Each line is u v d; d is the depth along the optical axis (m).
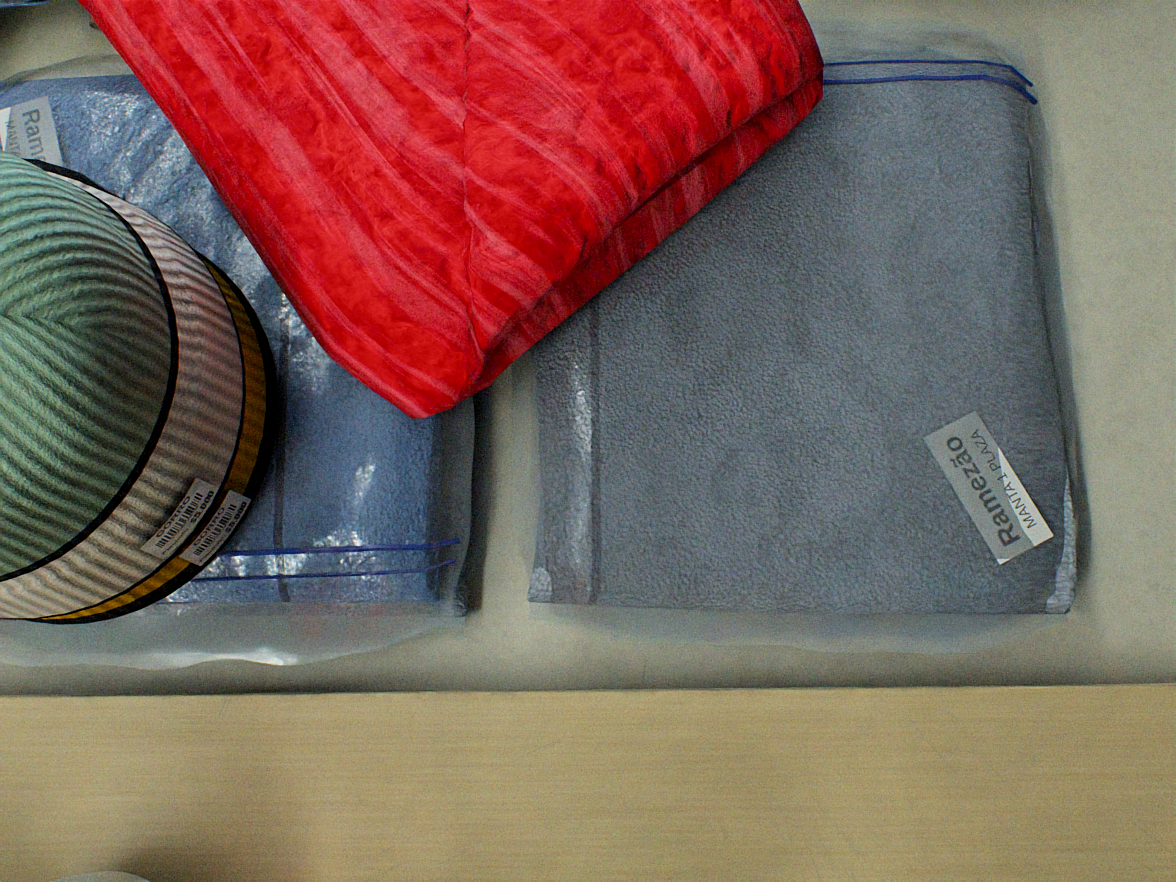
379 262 0.454
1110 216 0.570
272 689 0.528
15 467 0.357
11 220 0.360
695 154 0.450
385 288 0.455
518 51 0.454
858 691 0.479
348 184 0.459
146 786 0.481
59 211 0.375
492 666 0.527
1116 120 0.583
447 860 0.469
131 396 0.384
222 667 0.532
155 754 0.484
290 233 0.466
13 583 0.405
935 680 0.517
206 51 0.479
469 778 0.477
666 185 0.475
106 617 0.475
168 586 0.474
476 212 0.445
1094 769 0.467
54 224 0.369
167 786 0.481
